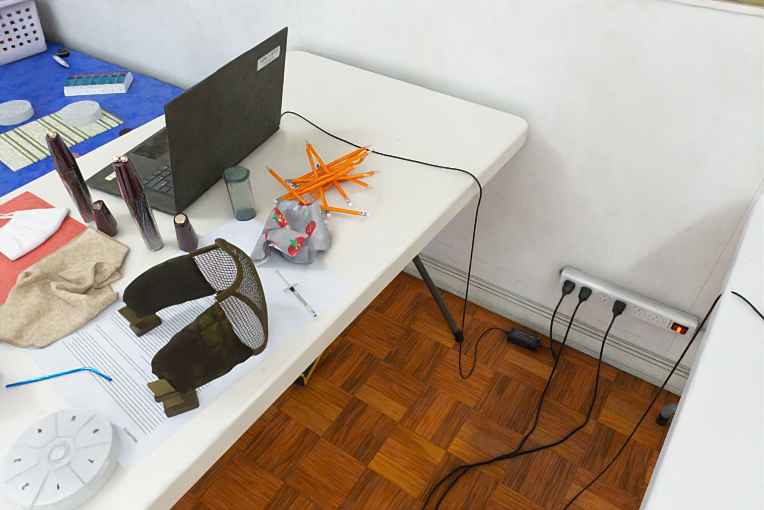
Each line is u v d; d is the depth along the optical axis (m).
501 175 1.485
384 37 1.439
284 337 0.828
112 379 0.779
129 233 1.013
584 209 1.400
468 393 1.588
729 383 0.754
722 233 1.233
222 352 0.737
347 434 1.502
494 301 1.785
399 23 1.389
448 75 1.397
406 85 1.425
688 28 1.040
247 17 1.679
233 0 1.670
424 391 1.596
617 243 1.403
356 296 0.888
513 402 1.563
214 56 1.875
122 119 1.869
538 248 1.561
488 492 1.378
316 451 1.467
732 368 0.772
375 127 1.273
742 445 0.688
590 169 1.325
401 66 1.462
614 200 1.337
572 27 1.158
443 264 1.828
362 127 1.274
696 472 0.664
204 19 1.795
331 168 1.097
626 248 1.397
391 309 1.828
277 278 0.920
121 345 0.823
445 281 1.867
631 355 1.588
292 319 0.853
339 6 1.463
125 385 0.771
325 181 1.057
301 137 1.247
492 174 1.190
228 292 0.722
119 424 0.727
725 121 1.097
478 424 1.515
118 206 1.074
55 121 1.860
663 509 0.633
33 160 1.687
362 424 1.523
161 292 0.805
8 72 2.161
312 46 1.599
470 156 1.177
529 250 1.584
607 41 1.135
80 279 0.895
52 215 1.039
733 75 1.043
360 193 1.088
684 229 1.279
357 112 1.326
